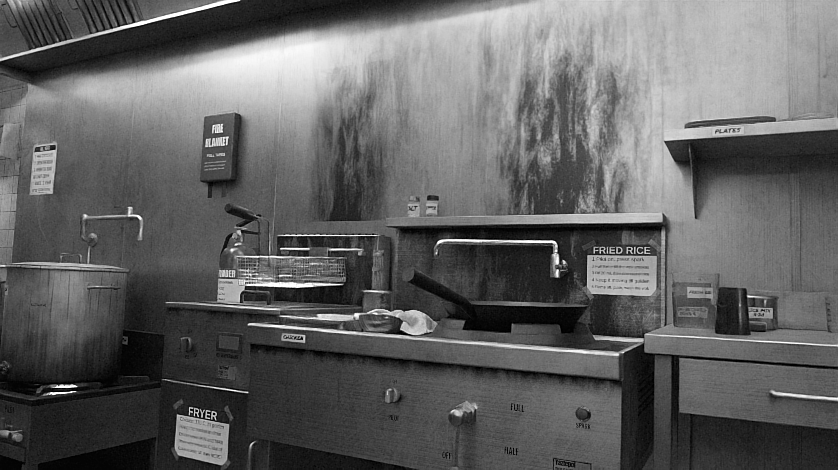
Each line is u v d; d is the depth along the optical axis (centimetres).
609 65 194.7
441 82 222.0
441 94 221.5
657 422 125.1
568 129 198.8
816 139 150.6
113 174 301.6
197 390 181.5
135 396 253.3
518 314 138.4
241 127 264.9
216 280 263.6
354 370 142.1
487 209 209.5
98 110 311.8
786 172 169.4
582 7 200.4
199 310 184.5
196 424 180.5
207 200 270.3
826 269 163.0
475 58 216.6
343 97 241.2
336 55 244.8
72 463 284.7
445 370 131.7
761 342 116.3
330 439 143.4
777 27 173.5
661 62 187.5
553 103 201.9
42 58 319.1
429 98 223.7
